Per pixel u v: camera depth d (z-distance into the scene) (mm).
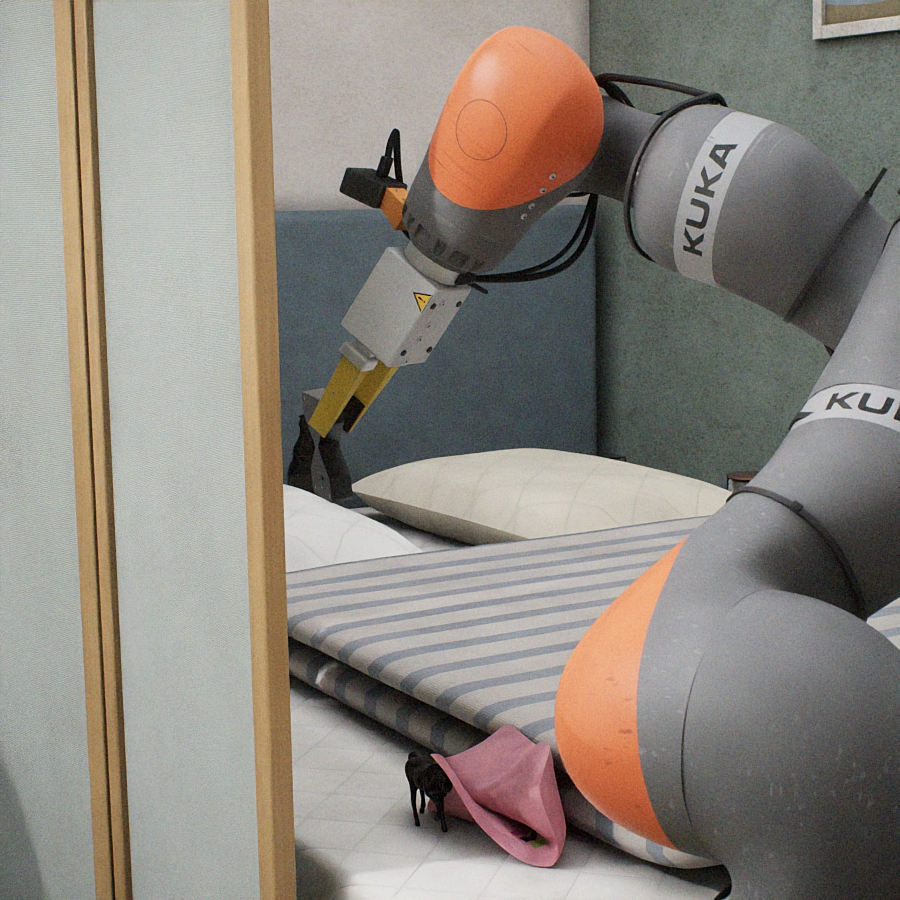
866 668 1036
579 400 3565
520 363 3489
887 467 1147
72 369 1870
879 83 2855
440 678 1830
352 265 3291
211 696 1630
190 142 1560
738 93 3172
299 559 2531
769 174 1335
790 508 1141
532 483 2863
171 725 1736
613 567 2329
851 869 1019
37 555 1986
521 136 1423
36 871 2072
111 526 1839
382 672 1906
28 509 1990
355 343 1563
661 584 1128
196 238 1566
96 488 1855
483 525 2843
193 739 1684
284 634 1488
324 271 3265
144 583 1772
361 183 1551
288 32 3262
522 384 3496
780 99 3073
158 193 1642
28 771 2058
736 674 1035
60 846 2022
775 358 3145
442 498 2967
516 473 2951
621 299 3550
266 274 1443
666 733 1049
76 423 1876
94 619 1893
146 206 1674
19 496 2002
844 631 1056
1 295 1982
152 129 1643
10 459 2008
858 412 1174
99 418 1826
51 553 1963
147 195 1669
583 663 1123
